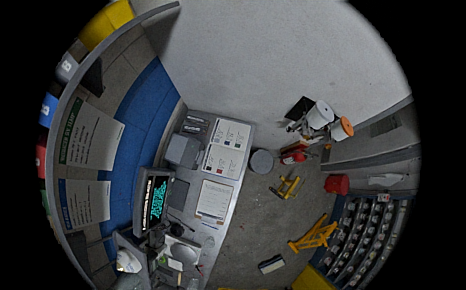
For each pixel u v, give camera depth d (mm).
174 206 703
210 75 467
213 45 287
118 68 182
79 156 127
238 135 801
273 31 178
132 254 234
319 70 240
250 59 326
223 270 1315
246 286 1182
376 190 631
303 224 1490
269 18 134
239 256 1395
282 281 1164
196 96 684
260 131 975
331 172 1508
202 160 786
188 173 769
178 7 100
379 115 158
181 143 639
